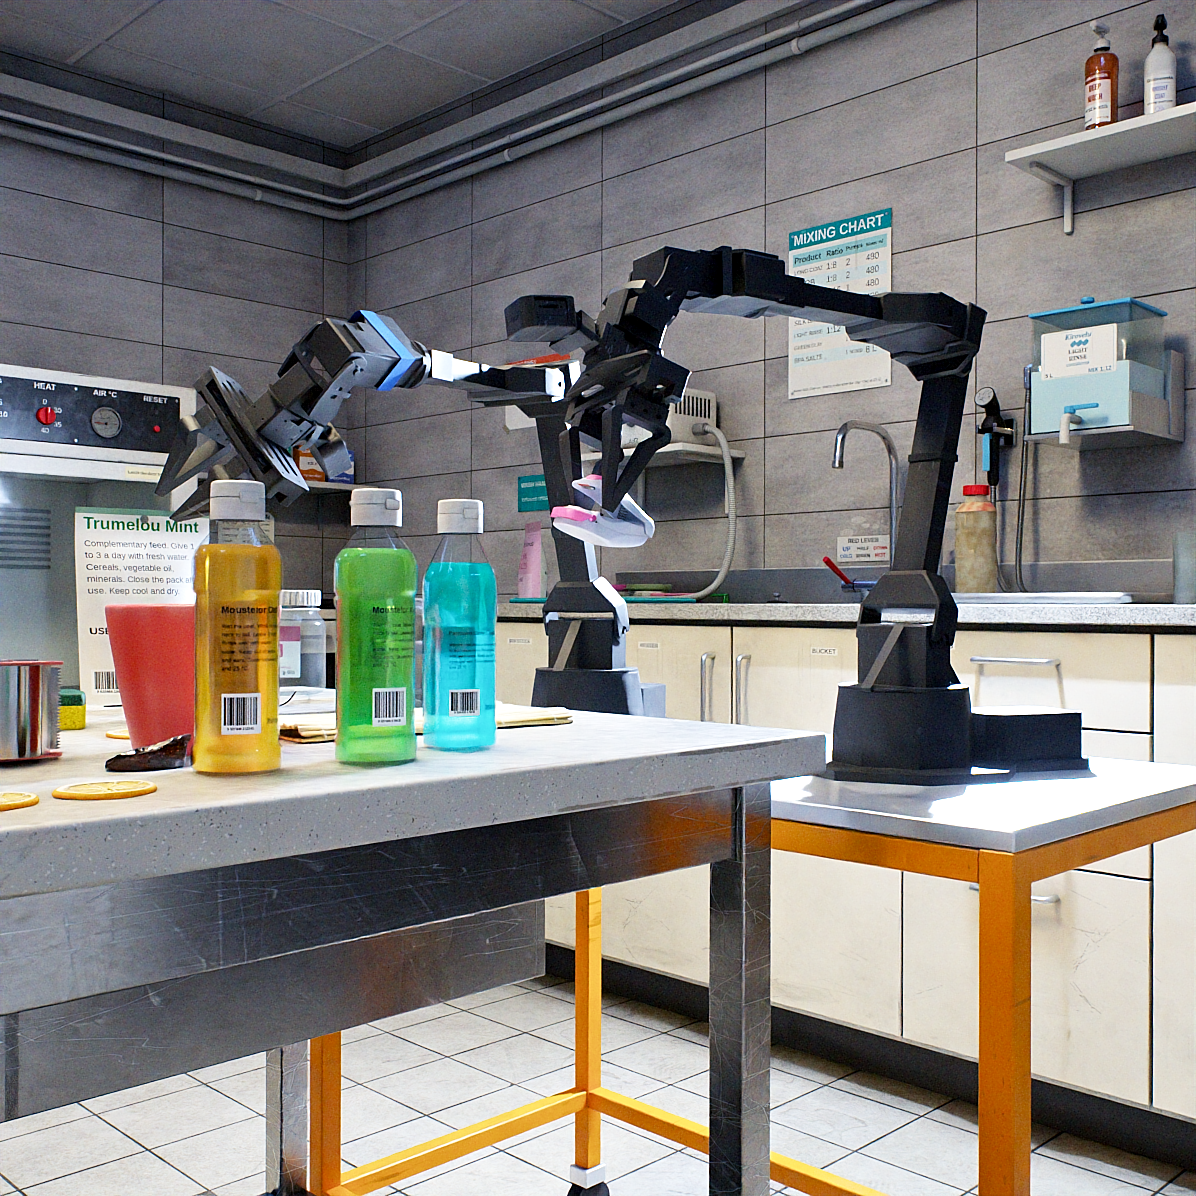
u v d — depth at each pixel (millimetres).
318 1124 1515
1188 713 1961
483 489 4101
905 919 2312
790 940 2493
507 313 1011
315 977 948
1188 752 1961
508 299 4016
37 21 3651
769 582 3259
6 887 552
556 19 3613
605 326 1022
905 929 2312
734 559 3369
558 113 3855
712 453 3247
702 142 3451
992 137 2849
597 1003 1839
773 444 3279
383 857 735
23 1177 1998
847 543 3113
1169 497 2574
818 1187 1549
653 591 3340
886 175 3043
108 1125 2198
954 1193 1954
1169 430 2505
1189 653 1960
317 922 704
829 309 1147
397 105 4239
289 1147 1424
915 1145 2127
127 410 3389
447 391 4234
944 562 2932
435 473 4279
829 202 3158
